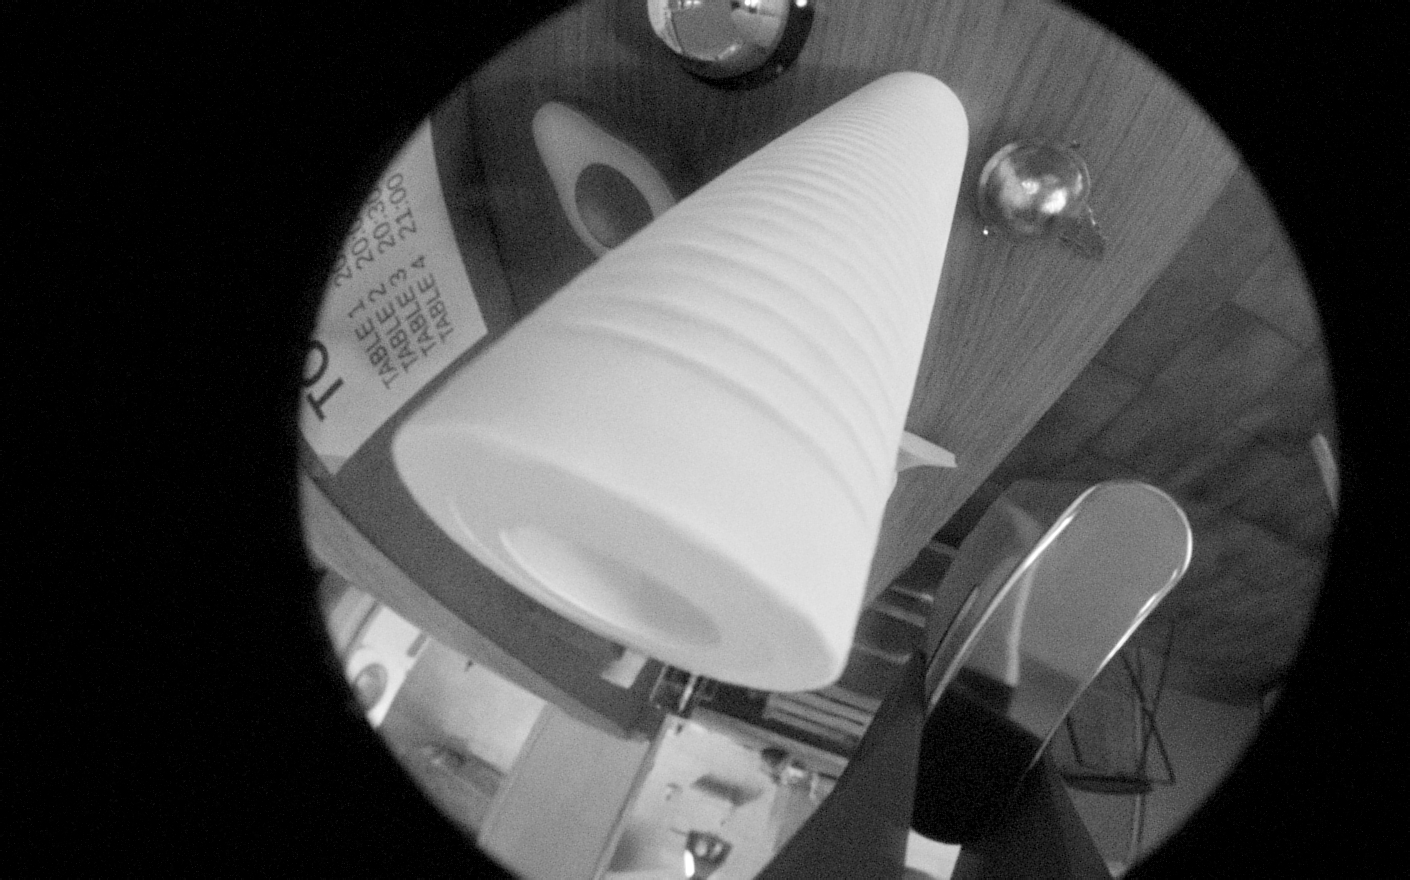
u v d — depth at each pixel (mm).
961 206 229
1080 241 223
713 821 4433
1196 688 2140
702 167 251
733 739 1862
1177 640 2111
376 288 248
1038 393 300
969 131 202
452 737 4251
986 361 294
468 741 4281
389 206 230
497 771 4195
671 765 4677
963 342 289
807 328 53
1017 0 153
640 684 1528
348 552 277
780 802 2885
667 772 4626
